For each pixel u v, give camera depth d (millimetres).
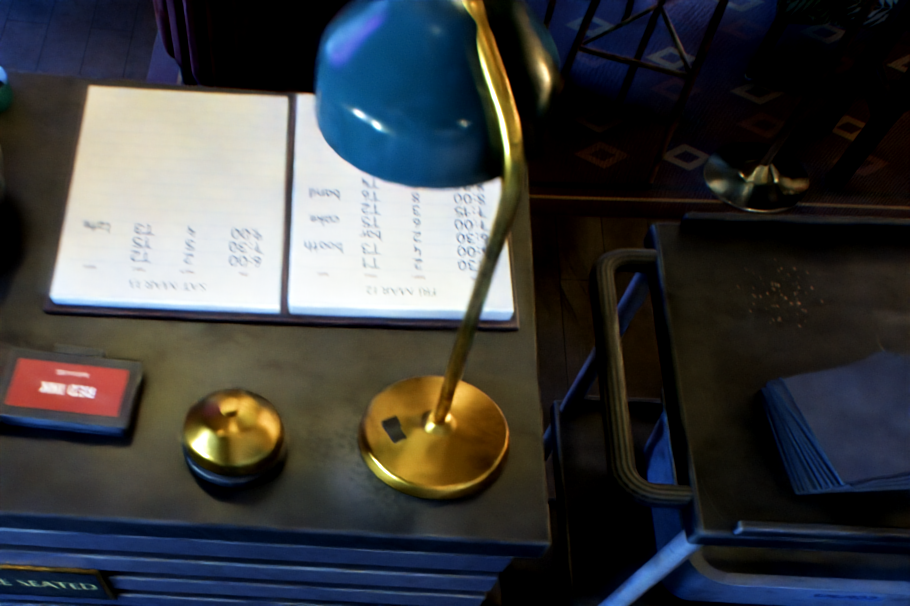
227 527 616
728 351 804
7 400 636
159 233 721
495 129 408
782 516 724
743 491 735
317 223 728
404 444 626
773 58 2317
